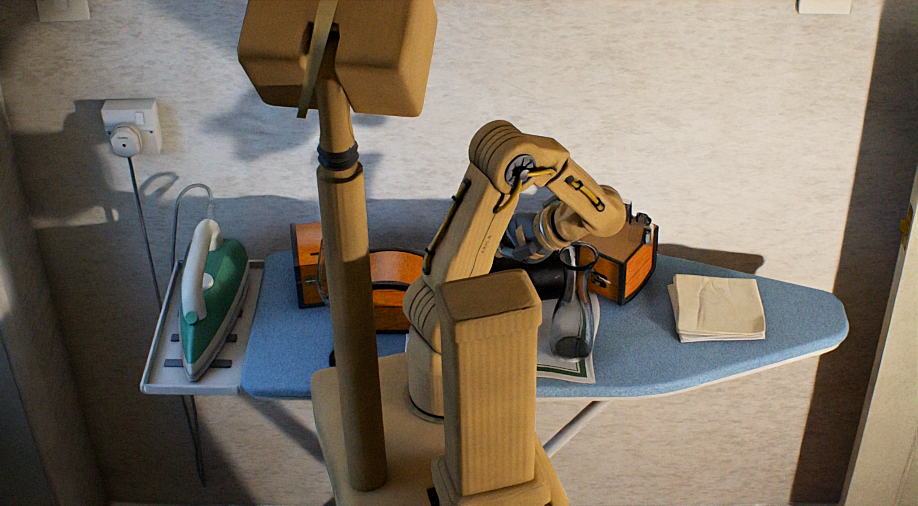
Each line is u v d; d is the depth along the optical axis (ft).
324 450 6.190
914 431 7.767
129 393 8.375
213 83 6.970
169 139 7.189
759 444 8.562
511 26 6.742
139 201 7.260
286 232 7.566
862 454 7.910
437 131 7.137
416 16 4.382
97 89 6.996
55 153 7.252
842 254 7.596
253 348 6.844
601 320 6.972
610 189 6.004
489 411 5.108
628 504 8.927
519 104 7.025
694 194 7.358
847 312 7.865
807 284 7.737
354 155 4.701
